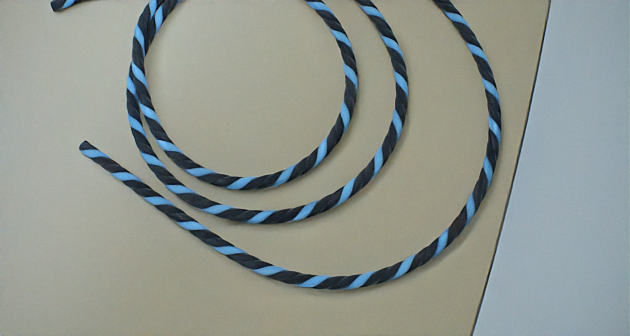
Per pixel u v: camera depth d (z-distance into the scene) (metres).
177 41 0.441
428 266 0.391
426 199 0.403
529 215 0.332
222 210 0.398
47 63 0.442
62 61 0.441
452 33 0.434
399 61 0.421
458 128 0.415
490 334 0.332
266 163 0.414
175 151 0.411
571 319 0.214
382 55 0.432
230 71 0.433
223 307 0.389
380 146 0.409
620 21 0.253
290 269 0.394
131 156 0.419
